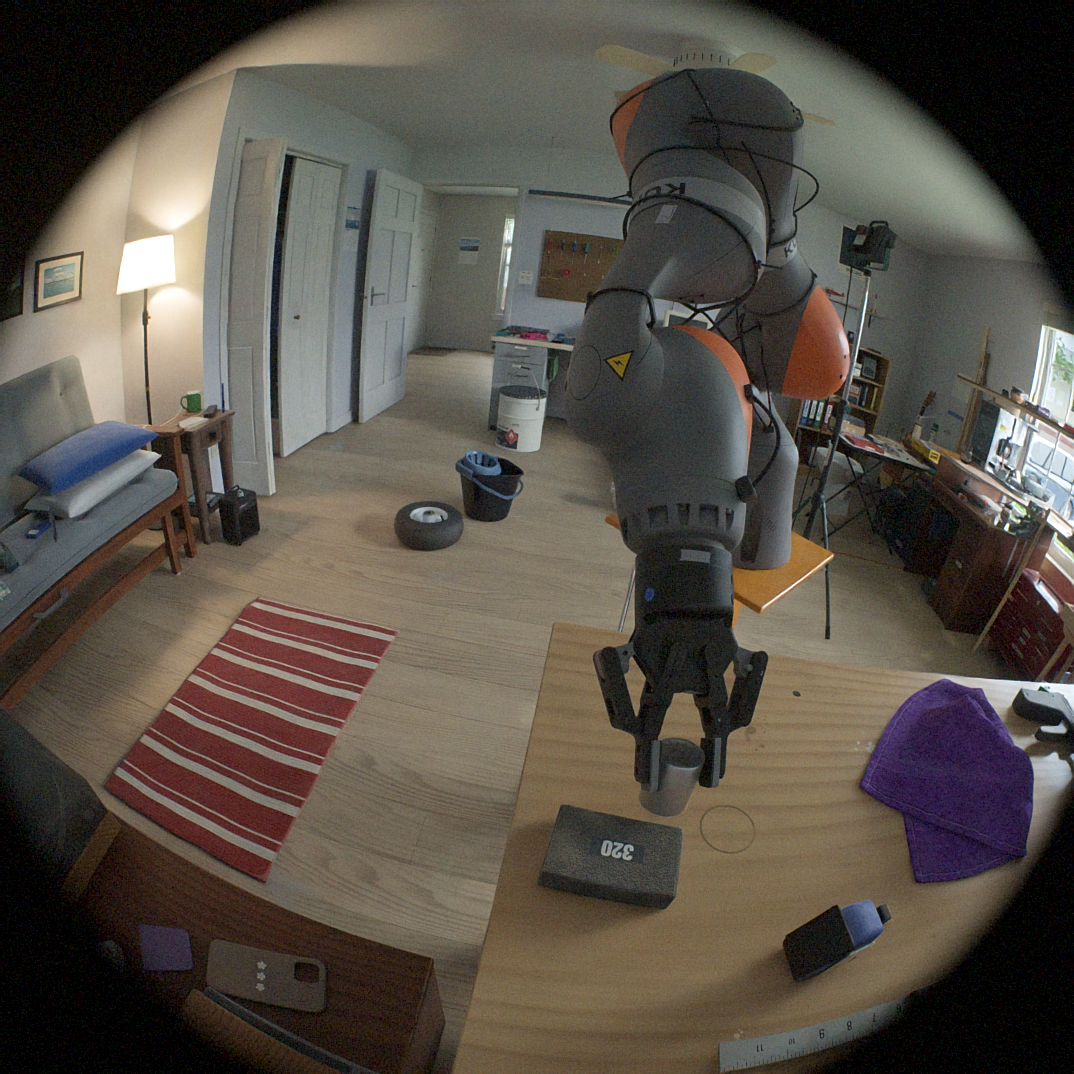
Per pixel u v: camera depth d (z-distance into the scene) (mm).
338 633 1841
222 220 1874
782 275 583
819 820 389
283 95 1790
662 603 364
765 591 787
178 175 1643
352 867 1083
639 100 420
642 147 415
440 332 7585
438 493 2986
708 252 376
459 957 919
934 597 2485
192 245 1840
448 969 887
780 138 390
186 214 1756
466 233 6796
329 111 2266
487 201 6518
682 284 401
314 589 2062
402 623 1956
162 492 1775
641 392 359
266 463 2624
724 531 369
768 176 444
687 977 267
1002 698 533
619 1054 214
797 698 537
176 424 1993
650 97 410
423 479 3138
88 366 1913
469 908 1040
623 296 371
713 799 415
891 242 1437
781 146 399
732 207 371
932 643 2172
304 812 1193
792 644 2091
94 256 1647
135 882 438
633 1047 218
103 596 1542
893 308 3615
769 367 726
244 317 2229
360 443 3594
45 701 1193
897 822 376
